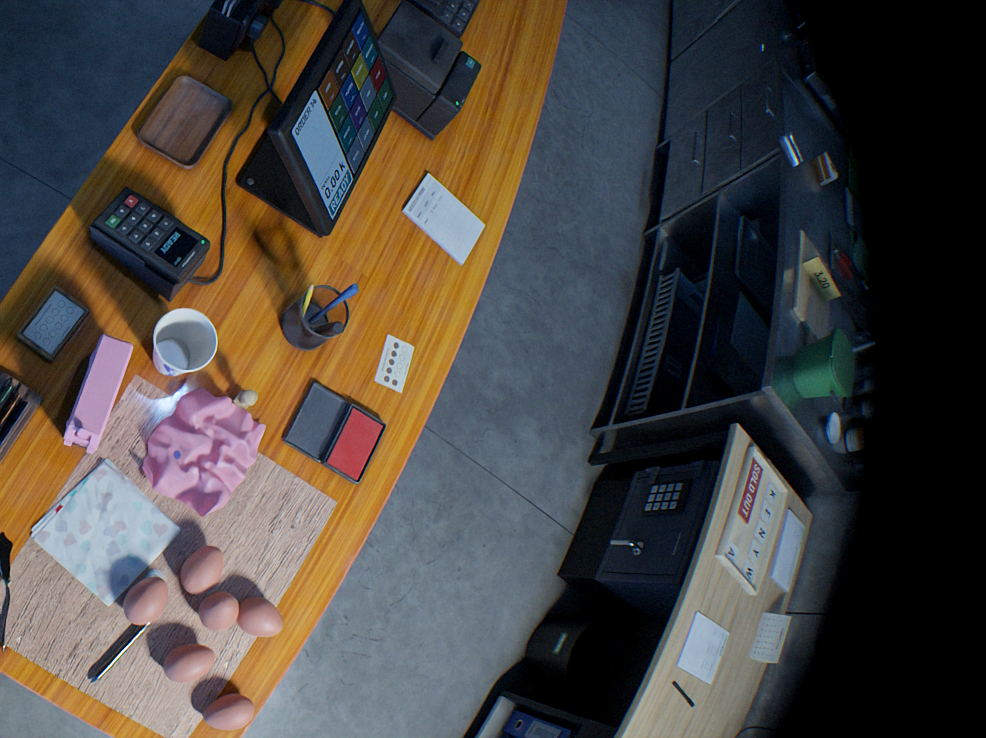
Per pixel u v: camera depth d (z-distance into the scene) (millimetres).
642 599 1576
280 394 1136
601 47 2397
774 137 1409
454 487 2021
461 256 1179
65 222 1198
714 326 1613
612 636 1653
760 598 1191
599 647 1714
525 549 1970
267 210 1202
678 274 1910
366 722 1871
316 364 1146
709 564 1226
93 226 1146
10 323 1163
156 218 1113
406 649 1917
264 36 1279
